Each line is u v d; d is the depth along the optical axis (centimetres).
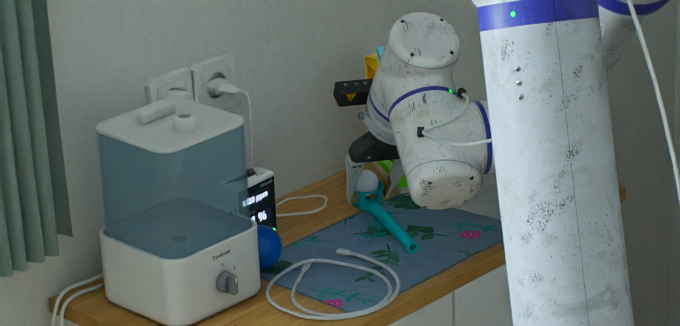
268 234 267.7
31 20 233.8
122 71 265.8
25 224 242.7
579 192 200.8
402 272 267.9
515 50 201.0
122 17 263.4
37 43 243.0
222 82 277.3
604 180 202.4
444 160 250.7
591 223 201.2
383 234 280.2
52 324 263.5
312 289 263.9
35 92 237.5
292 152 295.4
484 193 291.7
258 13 282.8
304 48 291.8
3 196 239.1
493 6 202.3
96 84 262.8
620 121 360.6
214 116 255.3
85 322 260.2
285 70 289.9
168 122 253.9
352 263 271.1
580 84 200.9
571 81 200.5
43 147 240.4
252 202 273.6
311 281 266.1
